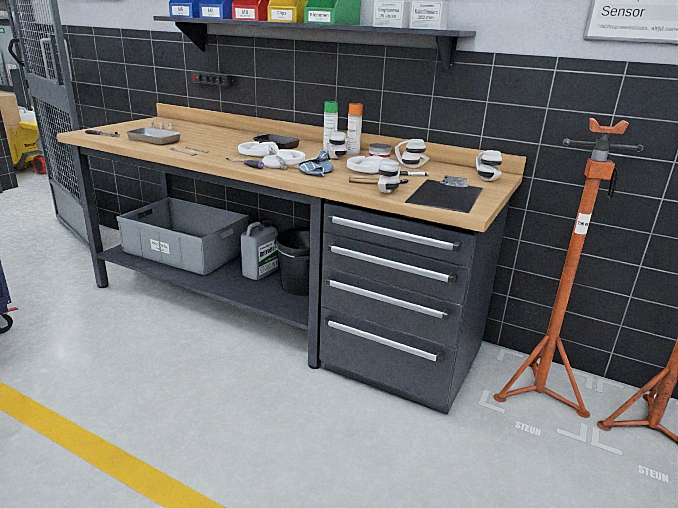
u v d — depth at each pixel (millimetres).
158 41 2939
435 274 1797
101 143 2434
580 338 2371
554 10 1965
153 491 1711
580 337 2369
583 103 2023
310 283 2176
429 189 1950
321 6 2282
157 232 2693
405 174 2122
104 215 3765
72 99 2891
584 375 2388
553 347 2146
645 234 2084
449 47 2156
